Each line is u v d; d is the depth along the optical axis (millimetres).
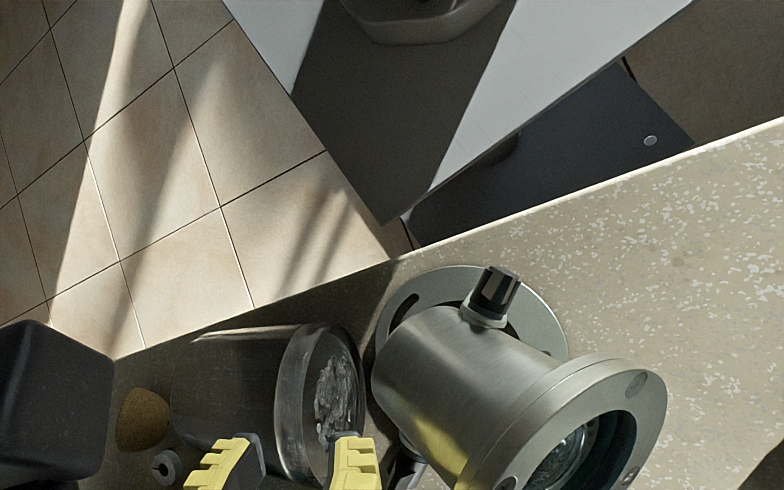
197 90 1443
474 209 1030
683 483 200
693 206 192
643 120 865
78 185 1786
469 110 349
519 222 226
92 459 76
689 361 196
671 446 201
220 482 173
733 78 807
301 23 418
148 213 1593
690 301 195
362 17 343
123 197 1655
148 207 1591
